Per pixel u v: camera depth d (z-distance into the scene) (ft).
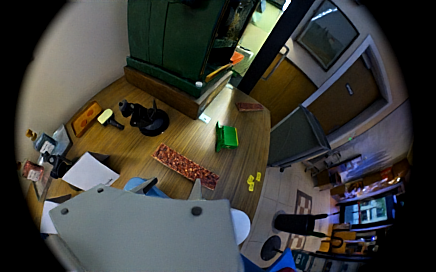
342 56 1.053
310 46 1.619
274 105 4.084
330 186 4.027
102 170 0.303
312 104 3.397
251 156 0.776
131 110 0.448
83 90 0.384
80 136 0.352
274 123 4.786
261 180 0.698
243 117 0.973
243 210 0.547
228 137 0.715
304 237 2.833
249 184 0.652
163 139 0.617
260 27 2.010
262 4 0.524
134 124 0.475
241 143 0.806
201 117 0.794
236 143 0.713
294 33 1.625
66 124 0.303
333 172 4.335
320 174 5.010
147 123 0.554
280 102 3.829
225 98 1.031
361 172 2.629
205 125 0.777
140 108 0.533
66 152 0.245
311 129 2.163
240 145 0.793
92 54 0.290
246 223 0.409
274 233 2.828
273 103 4.039
